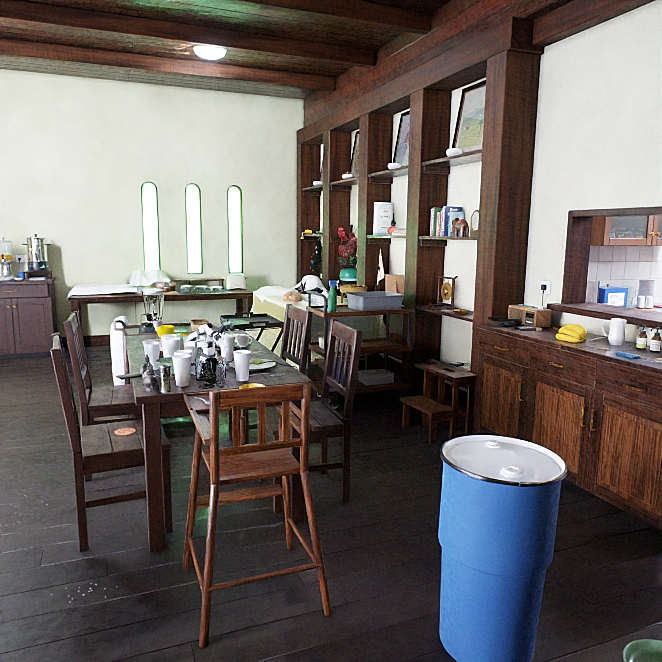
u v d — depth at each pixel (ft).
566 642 6.559
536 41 11.727
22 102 20.870
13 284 20.141
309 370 15.939
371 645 6.479
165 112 22.714
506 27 11.749
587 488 9.630
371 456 11.989
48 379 17.923
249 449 6.493
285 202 25.117
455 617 6.126
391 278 17.883
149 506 8.177
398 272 18.603
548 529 5.749
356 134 20.882
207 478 10.828
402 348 15.399
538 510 5.616
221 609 7.071
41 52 17.581
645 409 8.492
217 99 23.362
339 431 9.649
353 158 20.955
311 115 23.865
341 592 7.438
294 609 7.086
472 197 14.641
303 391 6.591
